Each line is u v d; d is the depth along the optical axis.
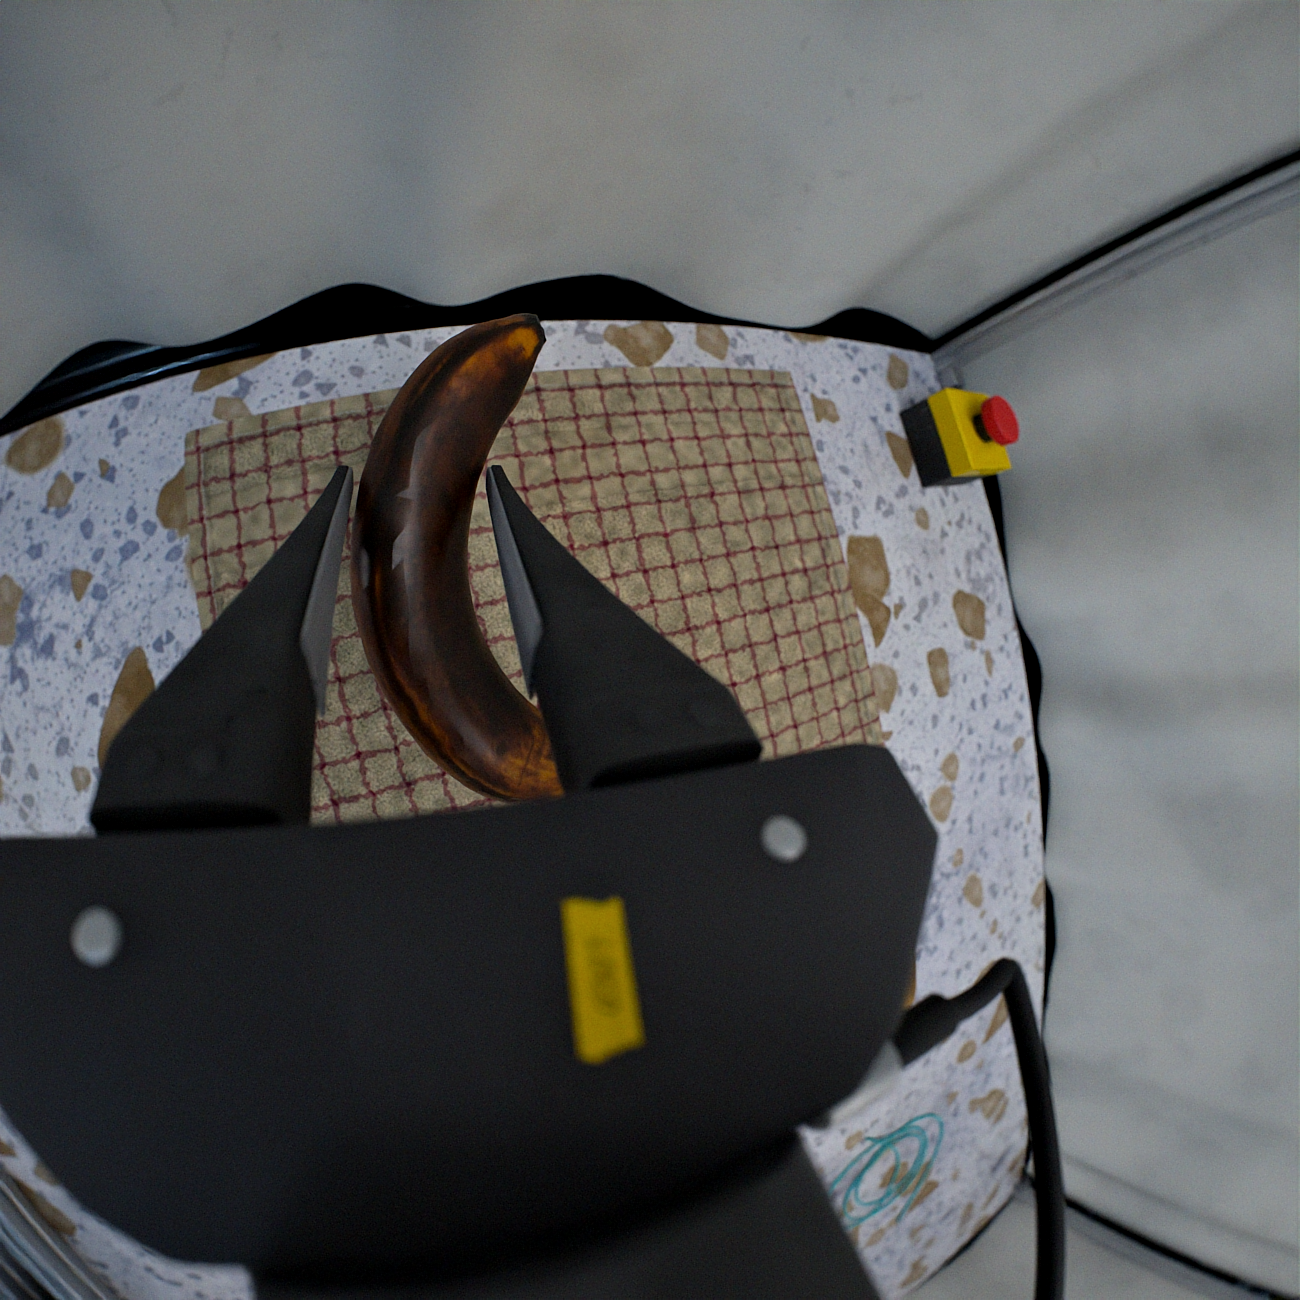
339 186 0.170
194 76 0.077
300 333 0.899
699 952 0.052
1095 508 0.372
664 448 0.308
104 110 0.064
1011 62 0.122
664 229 0.267
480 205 0.195
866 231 0.256
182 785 0.052
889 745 0.370
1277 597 0.243
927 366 0.438
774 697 0.326
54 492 0.167
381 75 0.119
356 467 0.237
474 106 0.138
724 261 0.285
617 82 0.153
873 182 0.213
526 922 0.050
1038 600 0.434
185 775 0.053
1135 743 0.373
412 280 0.240
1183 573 0.305
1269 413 0.222
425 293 0.250
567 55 0.129
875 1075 0.054
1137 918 0.381
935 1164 0.390
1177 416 0.293
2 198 0.067
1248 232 0.176
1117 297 0.292
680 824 0.064
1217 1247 0.189
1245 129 0.119
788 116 0.179
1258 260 0.181
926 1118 0.381
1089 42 0.098
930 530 0.410
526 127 0.159
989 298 0.374
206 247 0.151
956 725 0.405
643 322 0.314
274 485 0.219
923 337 1.182
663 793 0.067
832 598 0.351
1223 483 0.265
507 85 0.133
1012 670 0.448
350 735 0.228
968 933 0.405
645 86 0.160
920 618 0.394
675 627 0.302
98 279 0.133
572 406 0.286
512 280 0.271
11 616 0.154
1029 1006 0.067
